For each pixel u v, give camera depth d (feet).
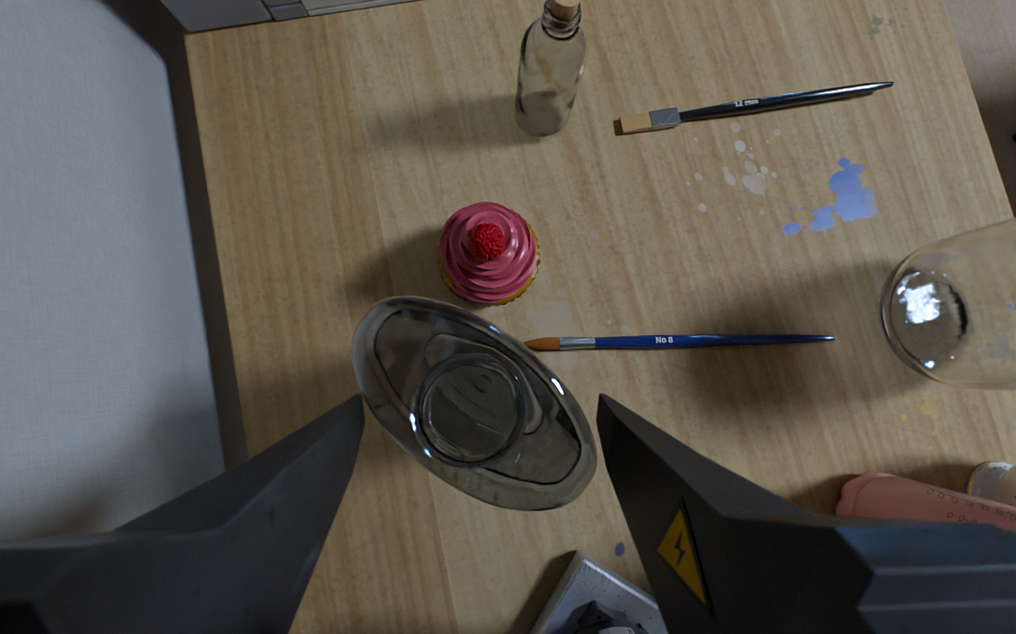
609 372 0.942
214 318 1.032
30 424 0.581
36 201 0.654
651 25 1.033
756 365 0.961
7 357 0.570
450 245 0.786
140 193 0.874
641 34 1.030
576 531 0.904
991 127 3.788
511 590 0.885
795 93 0.998
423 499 0.894
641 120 0.986
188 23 0.941
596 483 0.916
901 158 1.032
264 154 0.951
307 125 0.963
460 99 0.989
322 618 0.861
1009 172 3.752
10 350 0.575
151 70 0.989
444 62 0.996
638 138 1.002
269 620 0.262
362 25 0.995
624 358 0.947
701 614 0.257
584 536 0.904
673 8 1.041
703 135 1.011
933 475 0.956
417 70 0.990
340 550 0.876
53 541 0.168
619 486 0.360
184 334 0.917
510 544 0.894
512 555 0.892
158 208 0.918
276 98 0.966
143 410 0.771
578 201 0.978
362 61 0.986
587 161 0.989
